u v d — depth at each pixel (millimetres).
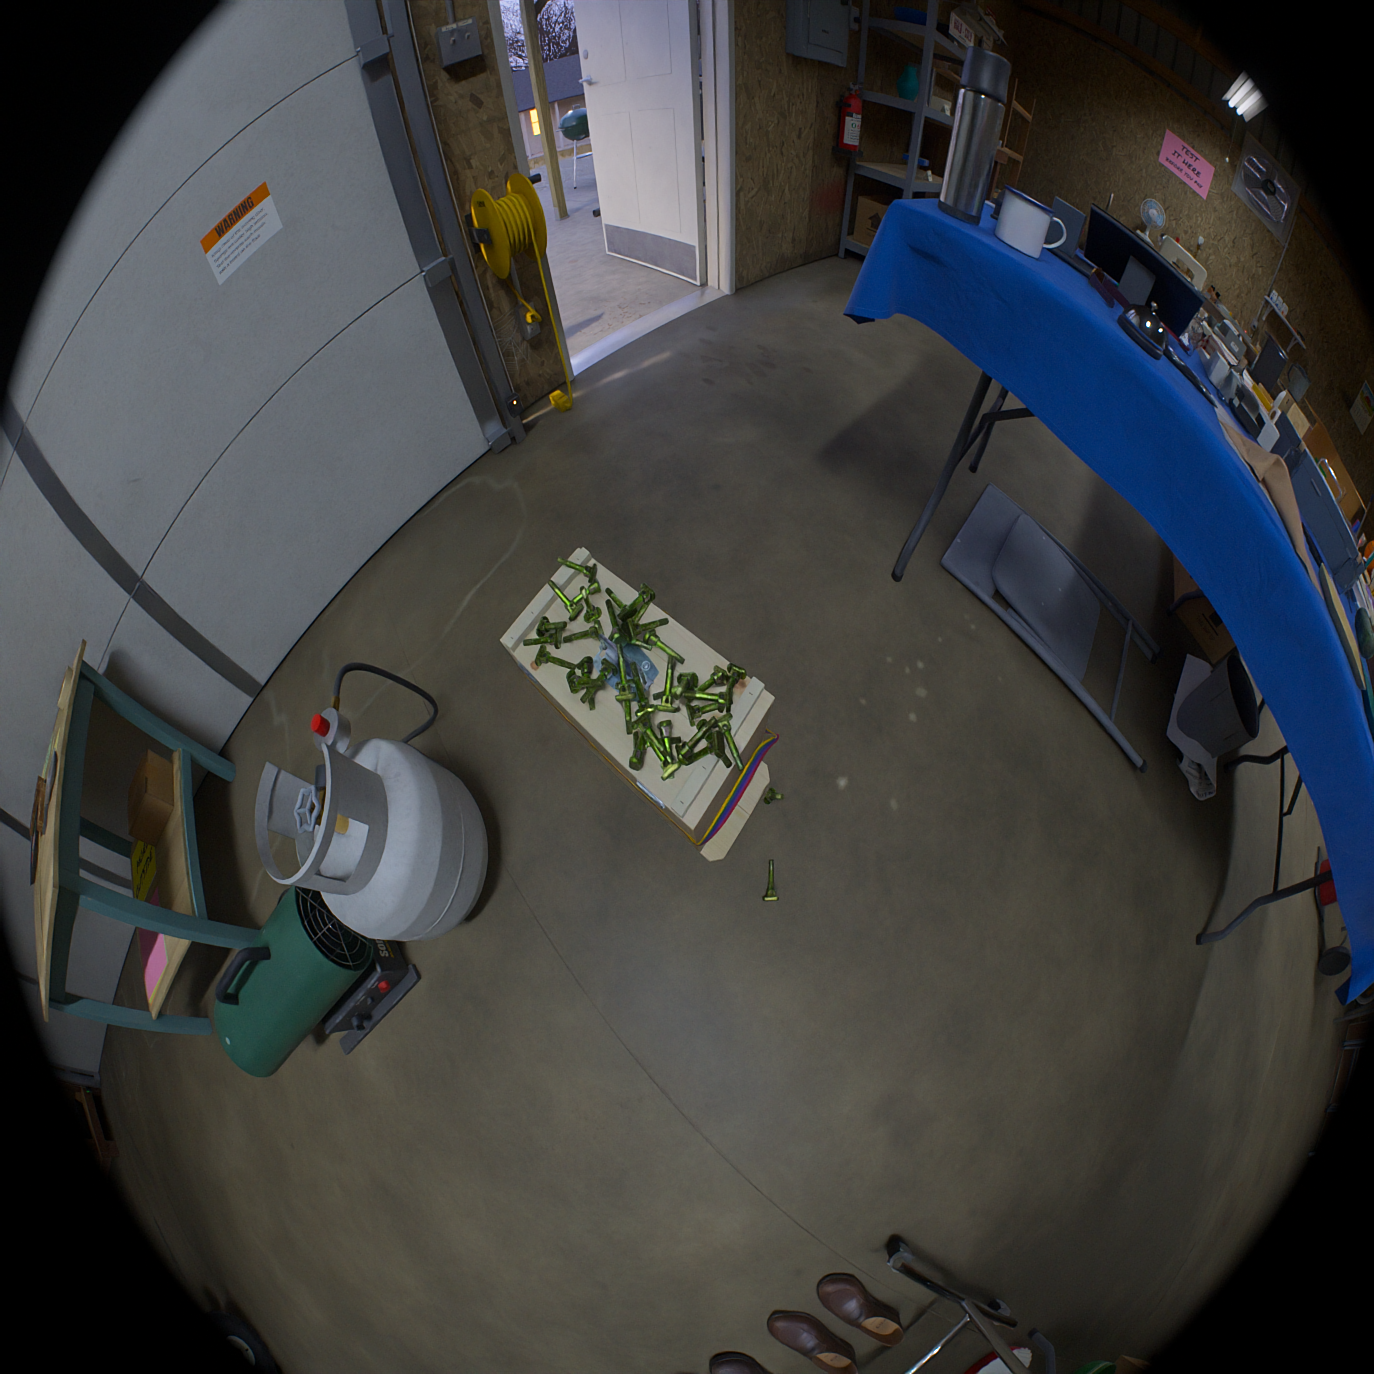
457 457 1242
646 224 1735
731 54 857
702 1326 380
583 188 3382
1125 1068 488
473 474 1293
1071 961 641
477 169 737
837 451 1250
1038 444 1311
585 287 1905
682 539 1120
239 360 509
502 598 1073
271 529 817
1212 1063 364
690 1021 684
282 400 673
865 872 778
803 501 1163
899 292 546
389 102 403
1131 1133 395
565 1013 689
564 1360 303
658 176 1460
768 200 1491
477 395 1165
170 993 502
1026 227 357
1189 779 734
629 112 1261
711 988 708
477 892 695
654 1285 434
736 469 1222
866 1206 495
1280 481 186
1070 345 372
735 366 1463
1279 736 712
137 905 283
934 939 712
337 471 922
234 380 523
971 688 920
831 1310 365
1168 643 938
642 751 602
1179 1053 439
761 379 1422
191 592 639
